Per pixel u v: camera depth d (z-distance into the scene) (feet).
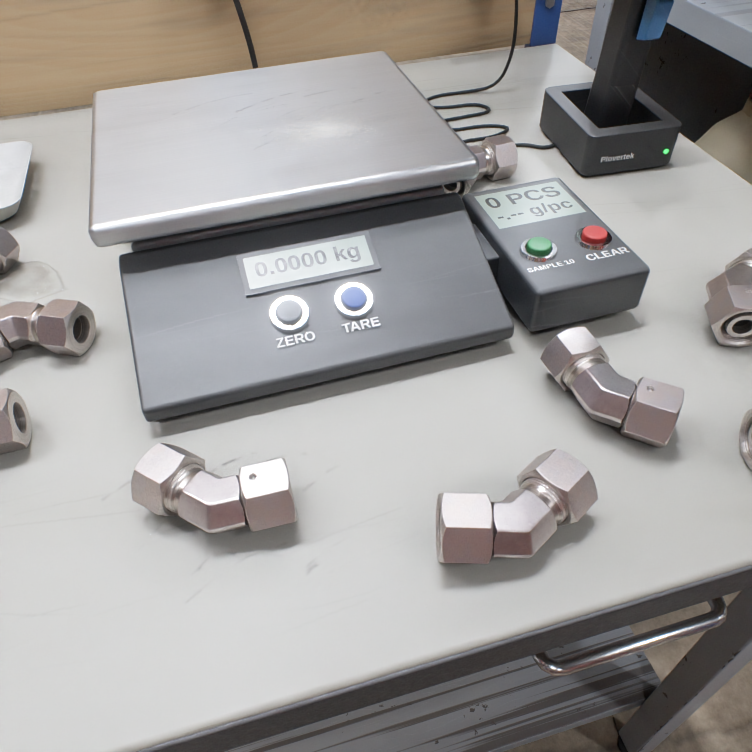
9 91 2.471
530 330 1.501
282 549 1.174
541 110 2.429
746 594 2.119
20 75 2.444
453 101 2.510
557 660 1.297
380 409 1.405
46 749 0.956
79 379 1.499
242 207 1.422
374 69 1.917
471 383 1.451
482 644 1.049
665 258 1.755
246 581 1.133
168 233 1.416
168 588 1.128
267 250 1.490
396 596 1.105
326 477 1.283
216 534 1.200
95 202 1.427
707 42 2.314
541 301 1.433
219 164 1.533
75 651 1.056
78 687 1.016
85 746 0.957
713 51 3.152
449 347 1.451
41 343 1.490
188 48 2.536
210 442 1.355
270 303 1.442
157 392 1.338
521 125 2.347
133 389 1.471
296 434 1.363
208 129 1.667
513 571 1.130
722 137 2.747
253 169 1.510
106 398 1.453
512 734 2.914
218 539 1.193
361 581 1.126
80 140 2.373
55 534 1.211
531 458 1.300
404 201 1.604
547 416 1.376
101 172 1.523
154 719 0.980
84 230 1.945
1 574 1.157
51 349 1.524
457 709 2.994
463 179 1.541
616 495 1.233
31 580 1.147
